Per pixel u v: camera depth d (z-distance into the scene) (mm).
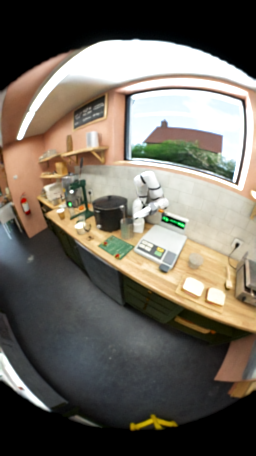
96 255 904
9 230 2510
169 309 804
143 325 1167
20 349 484
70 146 1111
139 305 1113
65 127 1104
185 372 624
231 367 390
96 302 1375
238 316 445
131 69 232
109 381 568
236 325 406
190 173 744
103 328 1111
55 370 516
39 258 1848
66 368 594
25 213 1920
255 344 277
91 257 1001
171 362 767
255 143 322
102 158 1074
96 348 898
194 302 576
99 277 1187
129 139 1072
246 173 488
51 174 1735
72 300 1349
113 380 585
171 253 795
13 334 630
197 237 969
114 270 849
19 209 1833
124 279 931
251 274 501
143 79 375
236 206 642
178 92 459
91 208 1457
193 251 912
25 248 2006
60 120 1062
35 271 1610
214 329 676
